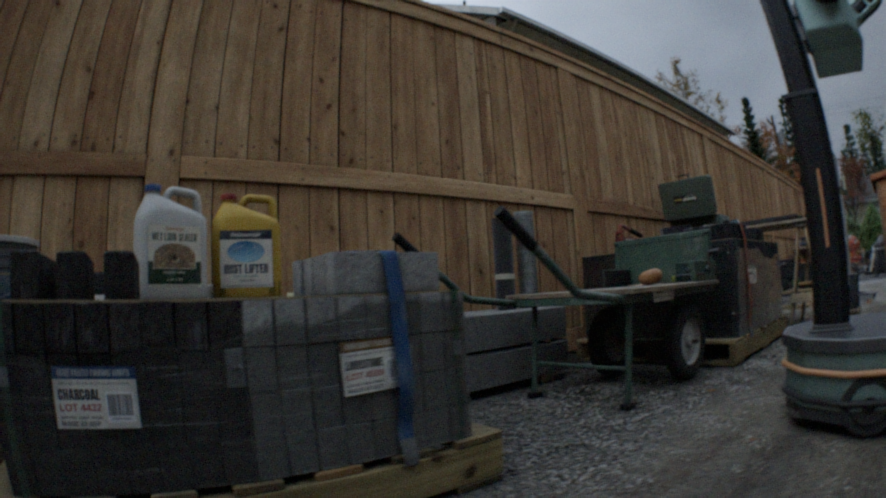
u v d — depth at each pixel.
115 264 0.646
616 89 3.510
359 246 2.097
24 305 0.515
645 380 1.979
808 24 0.948
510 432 1.408
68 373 0.543
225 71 1.771
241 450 0.712
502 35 2.778
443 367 0.983
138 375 0.627
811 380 0.943
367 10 2.226
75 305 0.573
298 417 0.785
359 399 0.863
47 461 0.498
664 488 0.852
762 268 2.341
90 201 1.405
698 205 3.312
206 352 0.705
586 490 0.914
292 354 0.799
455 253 2.410
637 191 3.531
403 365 0.902
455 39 2.561
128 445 0.594
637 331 2.496
